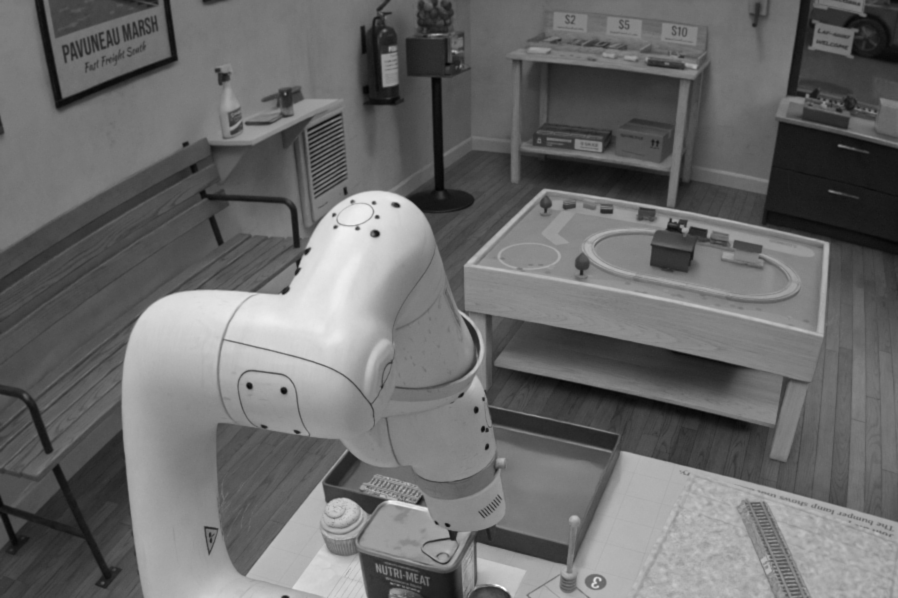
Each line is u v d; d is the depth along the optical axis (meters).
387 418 0.652
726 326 2.229
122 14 1.909
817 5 3.497
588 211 2.777
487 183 4.243
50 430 1.865
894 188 3.526
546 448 1.129
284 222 3.164
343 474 1.074
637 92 4.138
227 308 0.422
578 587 0.954
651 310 2.278
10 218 1.862
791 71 3.792
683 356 2.756
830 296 3.385
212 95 2.454
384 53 3.163
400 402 0.575
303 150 3.057
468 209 3.946
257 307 0.421
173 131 2.349
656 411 2.681
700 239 2.586
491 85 4.373
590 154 4.028
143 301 2.345
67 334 2.236
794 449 2.562
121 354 2.120
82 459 2.458
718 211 4.052
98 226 2.201
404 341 0.504
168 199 2.353
